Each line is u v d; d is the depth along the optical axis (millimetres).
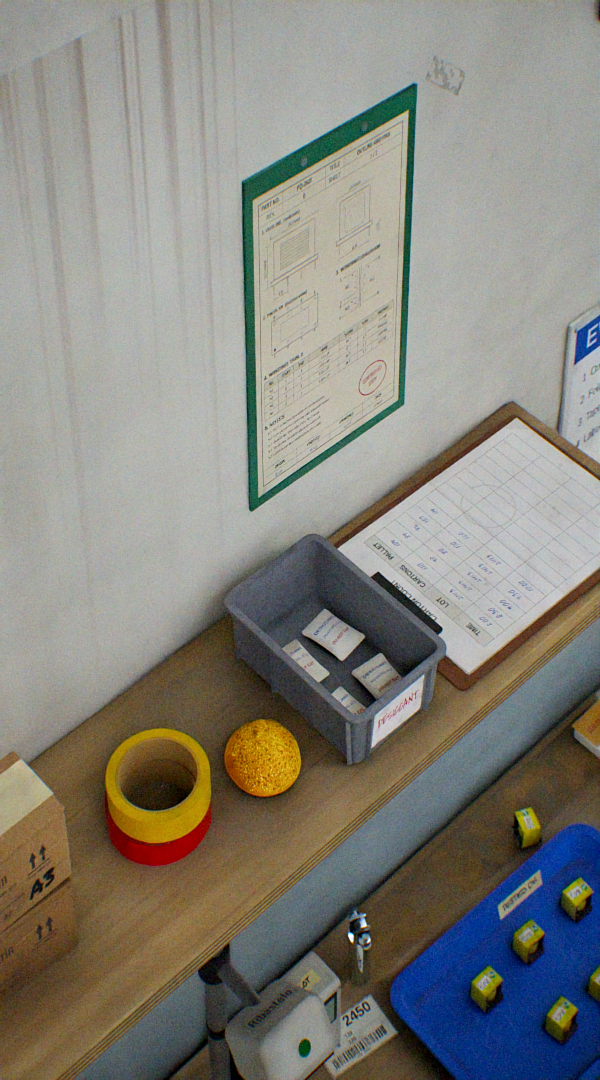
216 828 1634
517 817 2317
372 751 1693
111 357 1545
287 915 2191
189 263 1566
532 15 1774
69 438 1550
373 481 1922
